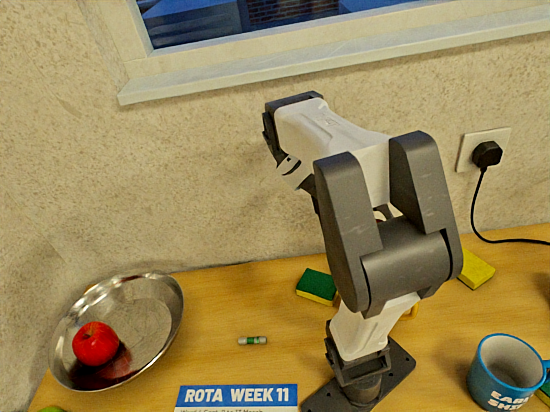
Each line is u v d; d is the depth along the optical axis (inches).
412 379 21.69
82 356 24.48
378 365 19.69
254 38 22.00
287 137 15.79
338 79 21.51
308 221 29.26
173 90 20.92
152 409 22.94
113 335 25.96
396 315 12.83
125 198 27.02
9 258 25.63
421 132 10.16
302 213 28.65
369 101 22.51
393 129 23.89
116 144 23.94
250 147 24.44
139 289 30.27
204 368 24.51
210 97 21.99
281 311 27.03
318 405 21.07
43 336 27.75
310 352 24.12
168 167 25.30
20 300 26.06
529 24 19.15
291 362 23.80
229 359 24.71
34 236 28.29
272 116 16.79
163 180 26.03
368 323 12.86
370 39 21.33
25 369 25.64
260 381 23.16
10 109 22.08
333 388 21.68
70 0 18.33
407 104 22.73
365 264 9.78
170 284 29.19
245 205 27.89
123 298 30.09
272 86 21.66
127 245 30.40
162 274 29.50
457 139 24.57
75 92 21.51
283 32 21.88
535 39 20.34
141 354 25.96
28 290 26.93
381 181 11.07
